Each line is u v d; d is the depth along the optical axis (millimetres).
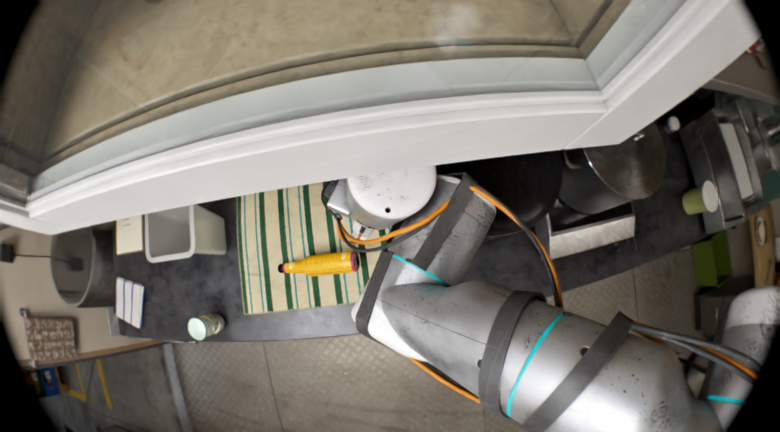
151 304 782
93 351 924
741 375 76
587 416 136
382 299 323
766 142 566
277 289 799
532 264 807
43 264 740
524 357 189
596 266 799
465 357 225
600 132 126
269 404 1535
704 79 73
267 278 806
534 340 193
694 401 105
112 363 1538
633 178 540
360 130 101
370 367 1599
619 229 739
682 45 57
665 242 807
